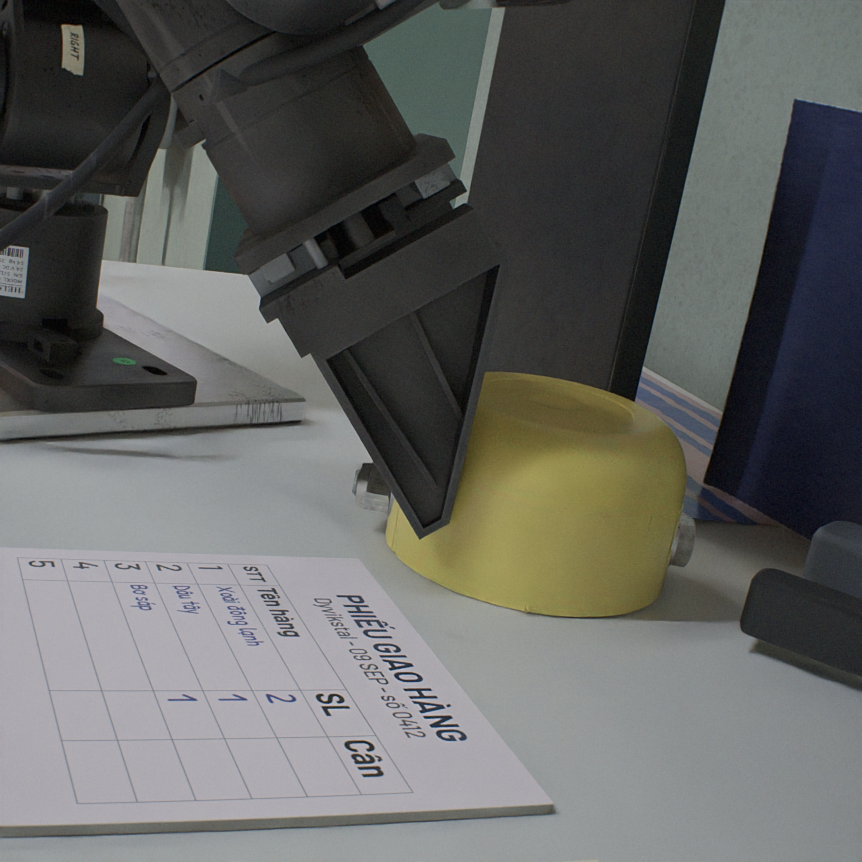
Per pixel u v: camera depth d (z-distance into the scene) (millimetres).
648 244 544
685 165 538
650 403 760
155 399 549
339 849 296
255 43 410
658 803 339
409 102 1700
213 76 415
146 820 288
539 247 609
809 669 439
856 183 547
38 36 527
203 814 294
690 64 524
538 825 320
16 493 465
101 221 585
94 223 580
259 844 293
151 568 417
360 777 321
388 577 453
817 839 334
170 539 451
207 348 658
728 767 364
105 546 435
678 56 525
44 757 304
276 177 423
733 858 319
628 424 462
